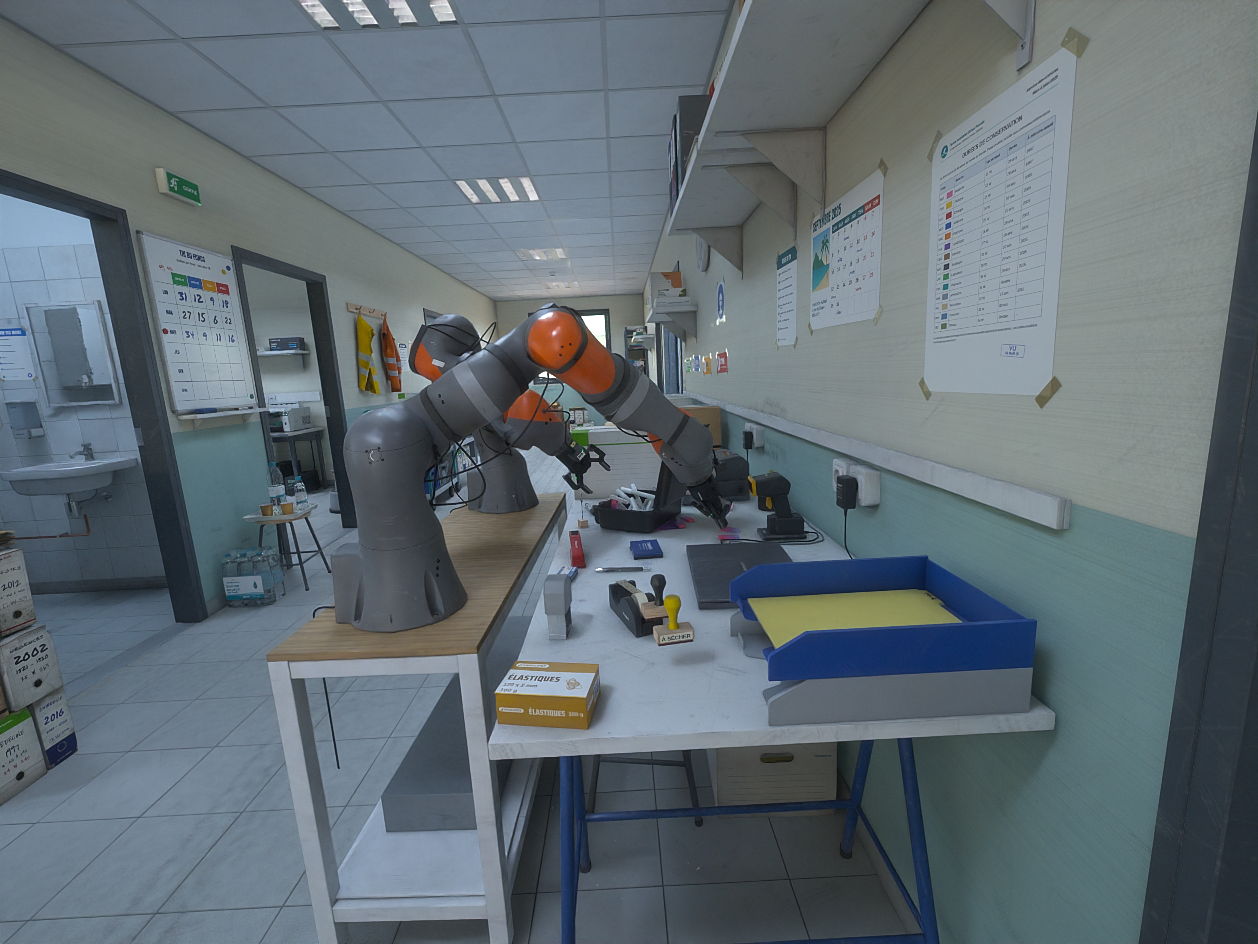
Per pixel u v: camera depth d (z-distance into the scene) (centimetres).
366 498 105.6
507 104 299.3
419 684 220.6
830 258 139.3
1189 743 54.0
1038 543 73.9
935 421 96.8
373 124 314.2
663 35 244.8
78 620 302.8
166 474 276.9
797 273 165.1
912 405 104.1
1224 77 48.9
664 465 150.7
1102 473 63.5
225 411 313.4
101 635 282.0
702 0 222.9
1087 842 68.3
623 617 102.4
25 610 175.5
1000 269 78.4
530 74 270.9
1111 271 61.0
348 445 104.8
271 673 103.4
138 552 342.6
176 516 280.9
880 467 118.1
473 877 117.3
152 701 218.6
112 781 174.0
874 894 124.3
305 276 408.4
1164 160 54.6
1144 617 59.2
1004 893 84.7
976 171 82.4
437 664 102.6
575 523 173.9
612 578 125.8
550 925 121.1
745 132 137.9
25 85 218.8
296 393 651.2
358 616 113.6
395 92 281.0
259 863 141.0
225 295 322.9
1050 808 74.2
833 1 90.0
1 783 166.1
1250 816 50.9
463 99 291.5
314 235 426.0
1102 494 63.7
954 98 86.8
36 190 219.8
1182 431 54.2
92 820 158.3
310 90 274.9
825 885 127.0
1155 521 57.5
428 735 149.5
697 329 374.6
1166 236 54.8
